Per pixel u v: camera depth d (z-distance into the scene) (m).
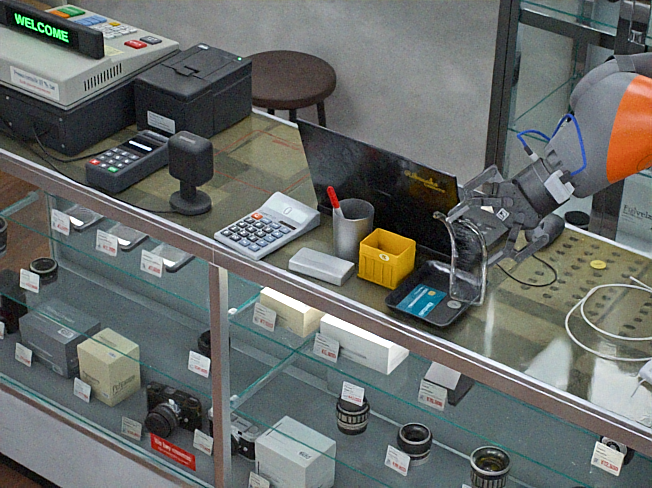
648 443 2.169
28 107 2.811
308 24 4.083
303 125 2.489
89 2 4.588
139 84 2.837
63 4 4.579
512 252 2.105
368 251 2.444
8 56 2.799
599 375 2.275
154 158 2.746
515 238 2.089
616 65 2.032
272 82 3.890
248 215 2.617
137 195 2.697
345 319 2.445
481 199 2.089
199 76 2.837
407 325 2.371
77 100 2.770
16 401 3.206
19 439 3.271
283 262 2.521
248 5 4.187
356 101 4.104
